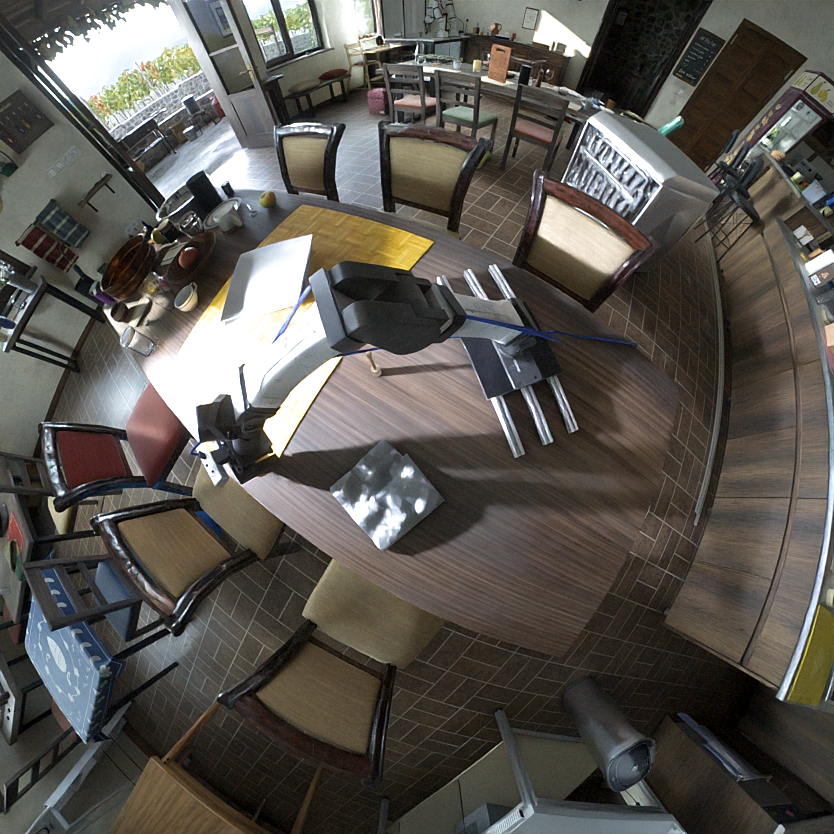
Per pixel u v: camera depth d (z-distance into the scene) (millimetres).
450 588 551
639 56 2164
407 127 673
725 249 1666
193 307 675
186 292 656
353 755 339
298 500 585
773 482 750
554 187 617
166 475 947
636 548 1252
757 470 897
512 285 688
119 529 455
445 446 610
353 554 564
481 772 742
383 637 763
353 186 1751
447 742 985
